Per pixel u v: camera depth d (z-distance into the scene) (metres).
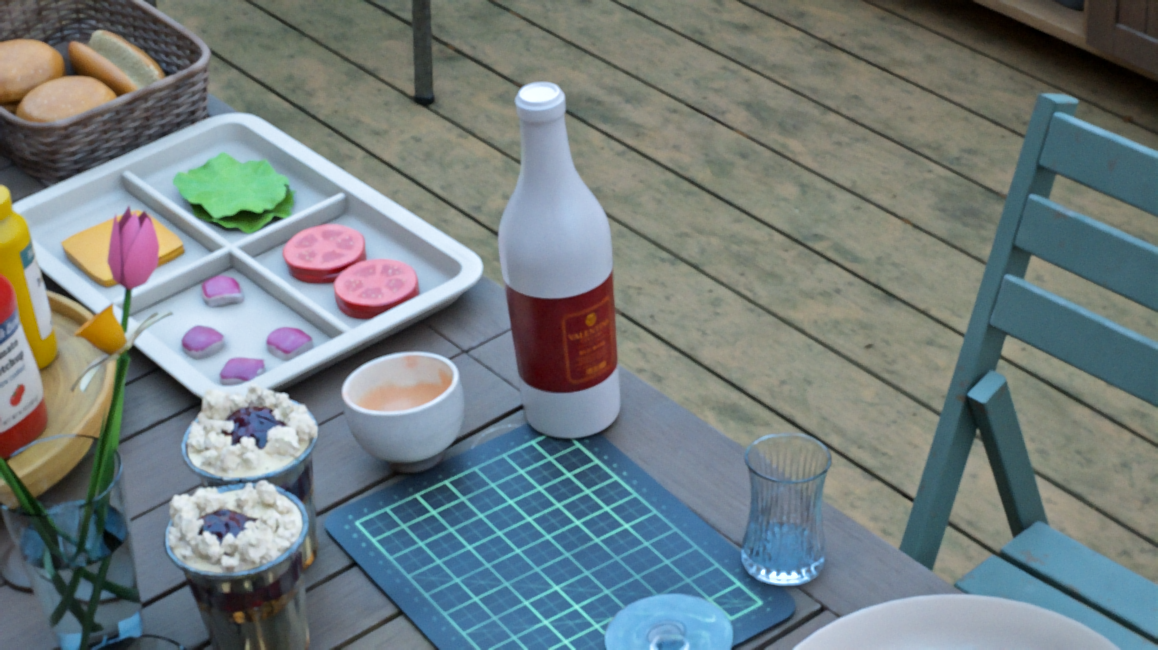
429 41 3.710
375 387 1.787
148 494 1.774
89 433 1.784
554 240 1.678
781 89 3.703
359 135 3.688
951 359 3.079
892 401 3.013
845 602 1.613
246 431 1.635
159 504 1.764
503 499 1.730
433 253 1.982
